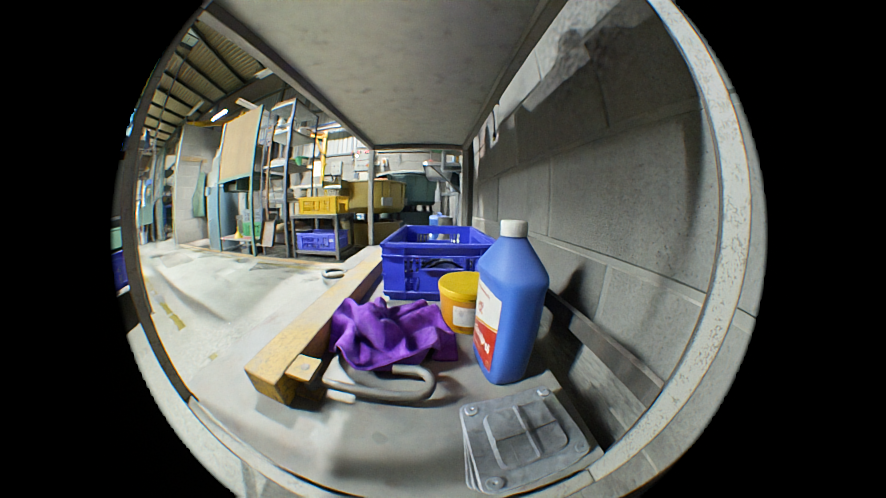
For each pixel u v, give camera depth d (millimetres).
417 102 622
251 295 768
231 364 162
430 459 122
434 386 213
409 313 396
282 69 270
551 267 411
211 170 2078
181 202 1377
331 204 1621
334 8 167
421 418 182
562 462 74
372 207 1194
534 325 222
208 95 2691
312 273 1247
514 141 606
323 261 1553
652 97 107
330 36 243
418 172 2968
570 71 258
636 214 180
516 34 257
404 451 131
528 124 491
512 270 222
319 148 3924
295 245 1597
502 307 225
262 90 3721
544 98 382
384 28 256
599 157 245
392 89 522
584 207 298
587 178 284
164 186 1253
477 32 272
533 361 279
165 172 1242
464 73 438
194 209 1731
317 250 1630
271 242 1453
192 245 1469
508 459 94
